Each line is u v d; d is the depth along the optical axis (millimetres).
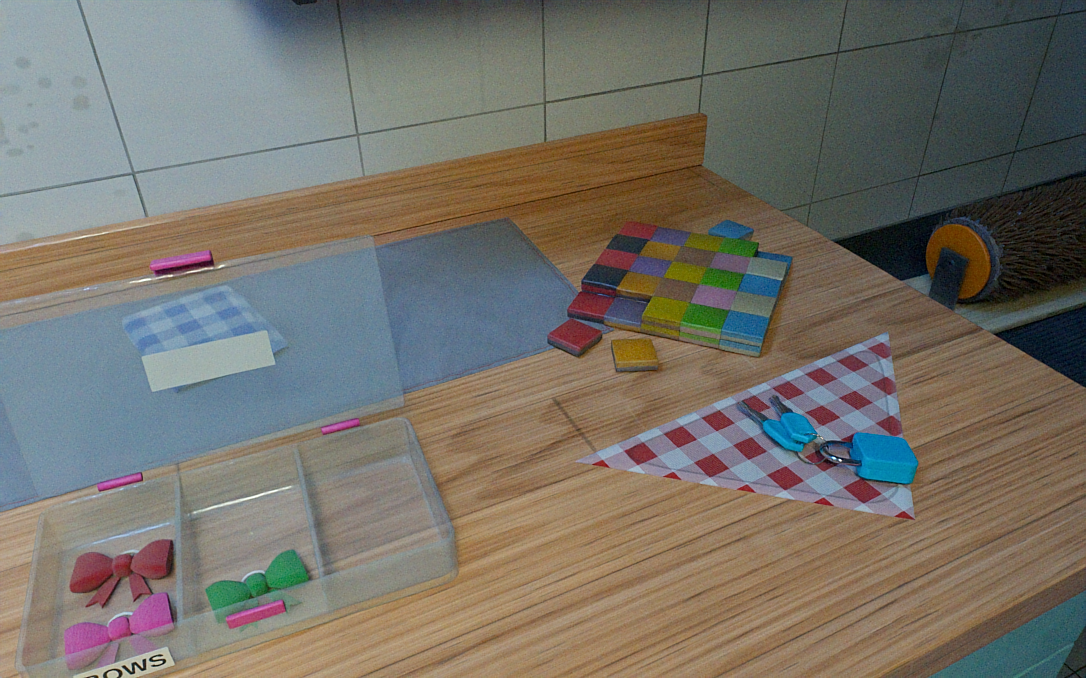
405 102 782
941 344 643
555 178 878
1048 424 561
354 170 794
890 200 1172
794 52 960
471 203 848
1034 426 559
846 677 404
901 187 1168
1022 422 563
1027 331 906
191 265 455
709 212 852
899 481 505
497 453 545
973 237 874
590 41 836
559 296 712
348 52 736
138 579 454
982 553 467
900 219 1203
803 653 415
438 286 731
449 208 839
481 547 477
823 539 478
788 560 466
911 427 560
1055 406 577
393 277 746
